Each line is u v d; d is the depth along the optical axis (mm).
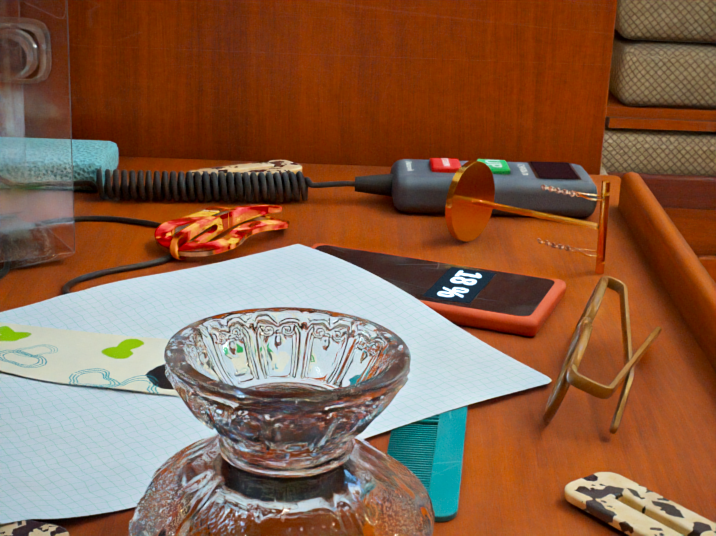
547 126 1006
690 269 732
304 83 998
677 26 2048
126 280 737
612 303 750
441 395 617
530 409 614
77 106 1005
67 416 588
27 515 495
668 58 2056
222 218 818
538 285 744
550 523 517
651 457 573
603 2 976
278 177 902
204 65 994
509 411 612
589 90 996
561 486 546
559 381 626
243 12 981
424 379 634
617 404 589
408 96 1000
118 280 756
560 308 740
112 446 563
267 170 962
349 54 990
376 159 1015
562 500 535
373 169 1003
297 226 863
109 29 987
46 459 550
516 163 930
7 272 756
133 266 771
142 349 660
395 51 989
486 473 554
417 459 560
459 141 1010
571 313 733
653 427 601
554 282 750
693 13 2039
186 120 1008
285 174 904
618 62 2081
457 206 825
